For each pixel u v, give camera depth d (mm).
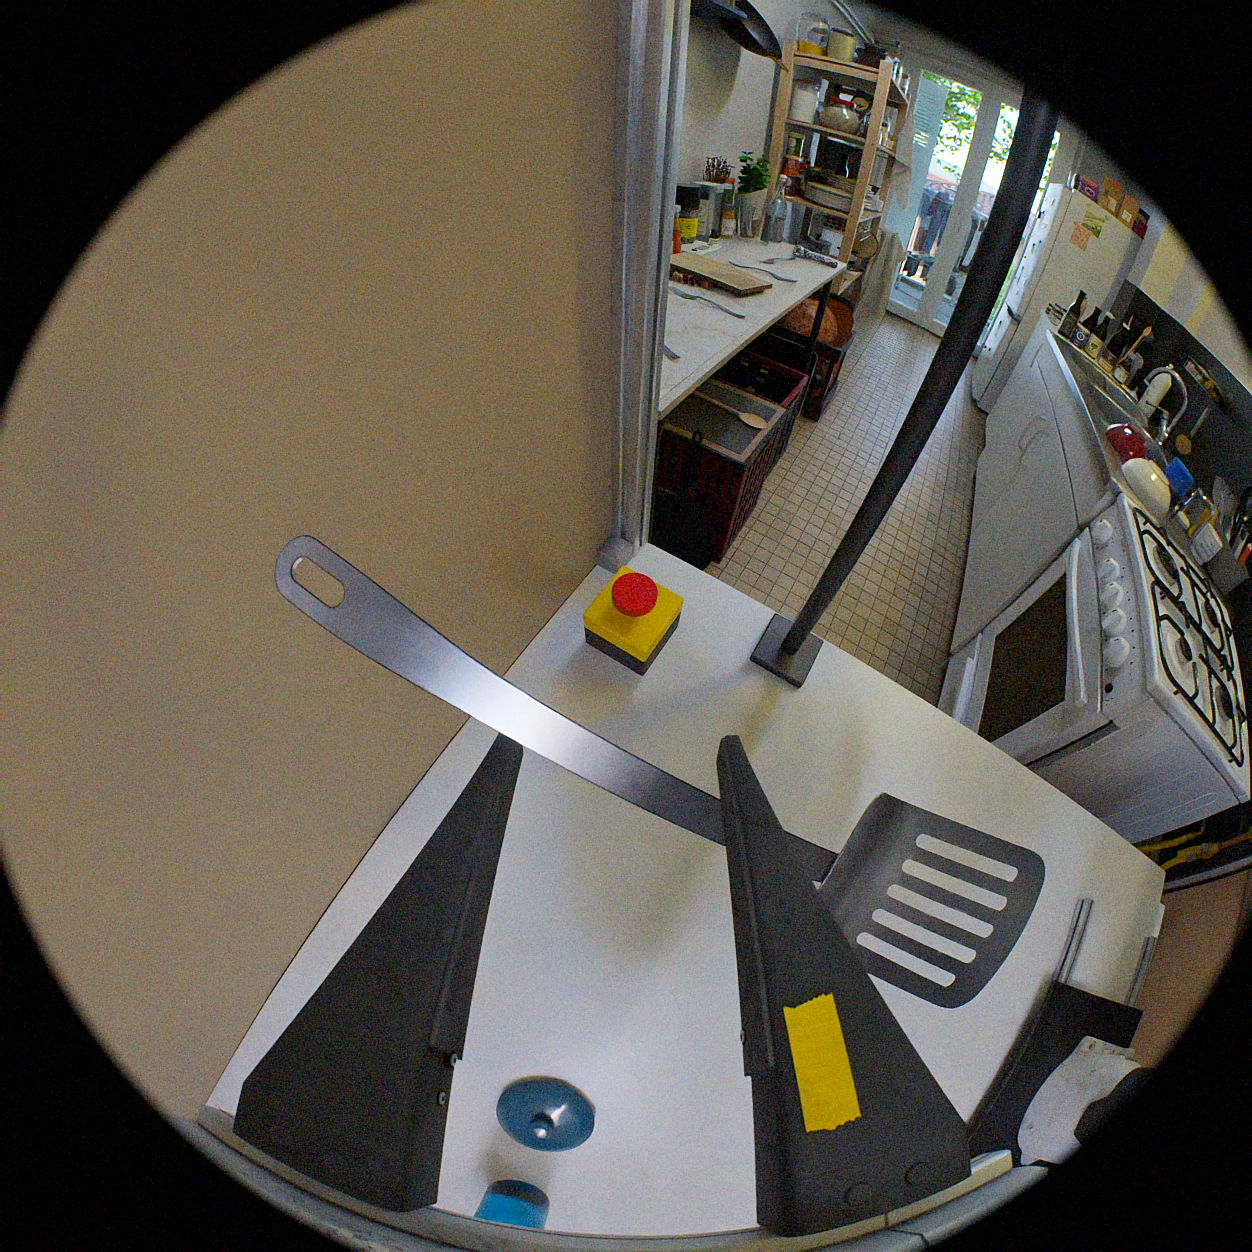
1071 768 604
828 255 1840
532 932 352
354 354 159
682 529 1377
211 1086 186
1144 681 414
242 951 235
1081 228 882
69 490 68
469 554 320
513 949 343
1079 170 831
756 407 1219
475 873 86
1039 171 71
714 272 934
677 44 110
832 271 1129
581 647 482
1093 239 877
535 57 96
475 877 85
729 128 942
